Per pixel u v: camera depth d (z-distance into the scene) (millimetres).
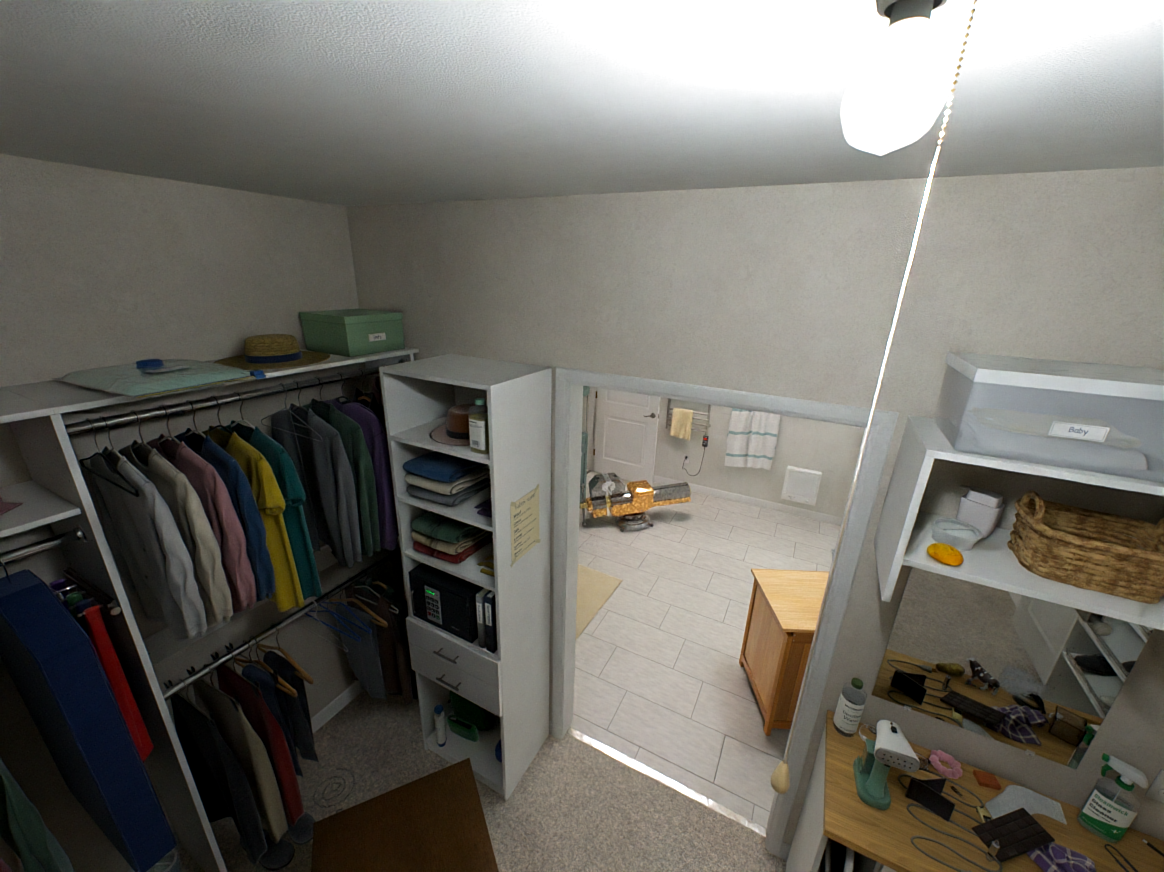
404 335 2270
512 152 1097
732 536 4667
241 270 1870
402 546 2072
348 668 2727
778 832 2049
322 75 686
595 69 636
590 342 1812
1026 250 1171
